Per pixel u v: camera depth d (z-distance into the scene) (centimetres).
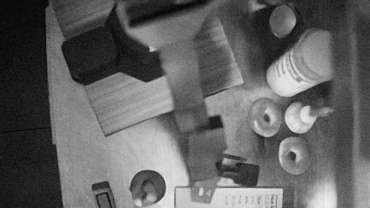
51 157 153.1
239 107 74.9
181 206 76.2
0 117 145.5
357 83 23.8
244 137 76.3
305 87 65.1
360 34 23.2
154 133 72.9
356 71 23.6
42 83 146.3
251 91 74.7
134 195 58.9
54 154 153.1
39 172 153.3
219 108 74.2
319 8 73.0
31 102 147.0
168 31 32.3
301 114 72.0
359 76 23.7
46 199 156.0
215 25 69.6
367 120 24.5
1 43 139.2
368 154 24.9
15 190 152.7
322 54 55.9
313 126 78.5
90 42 61.3
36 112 148.2
